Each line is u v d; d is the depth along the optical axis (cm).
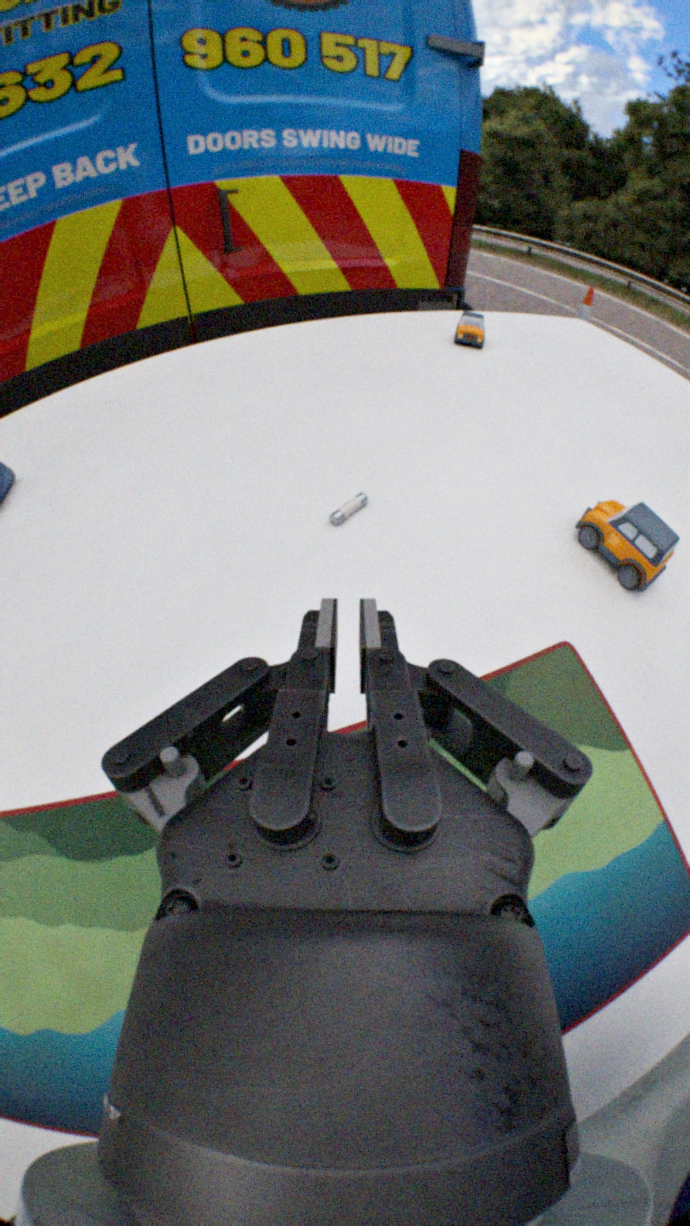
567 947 13.8
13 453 40.8
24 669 23.2
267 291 90.5
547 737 9.1
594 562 29.1
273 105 44.5
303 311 98.9
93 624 25.6
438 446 37.7
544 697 22.4
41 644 24.5
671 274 1171.2
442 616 26.1
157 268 72.5
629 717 21.5
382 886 6.2
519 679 23.1
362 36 29.8
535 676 23.2
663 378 62.8
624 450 40.3
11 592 27.2
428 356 53.0
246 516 31.5
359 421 40.2
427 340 57.9
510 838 6.8
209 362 52.2
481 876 6.2
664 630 25.3
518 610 26.4
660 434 44.6
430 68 39.4
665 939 12.8
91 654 24.2
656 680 22.9
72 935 13.7
